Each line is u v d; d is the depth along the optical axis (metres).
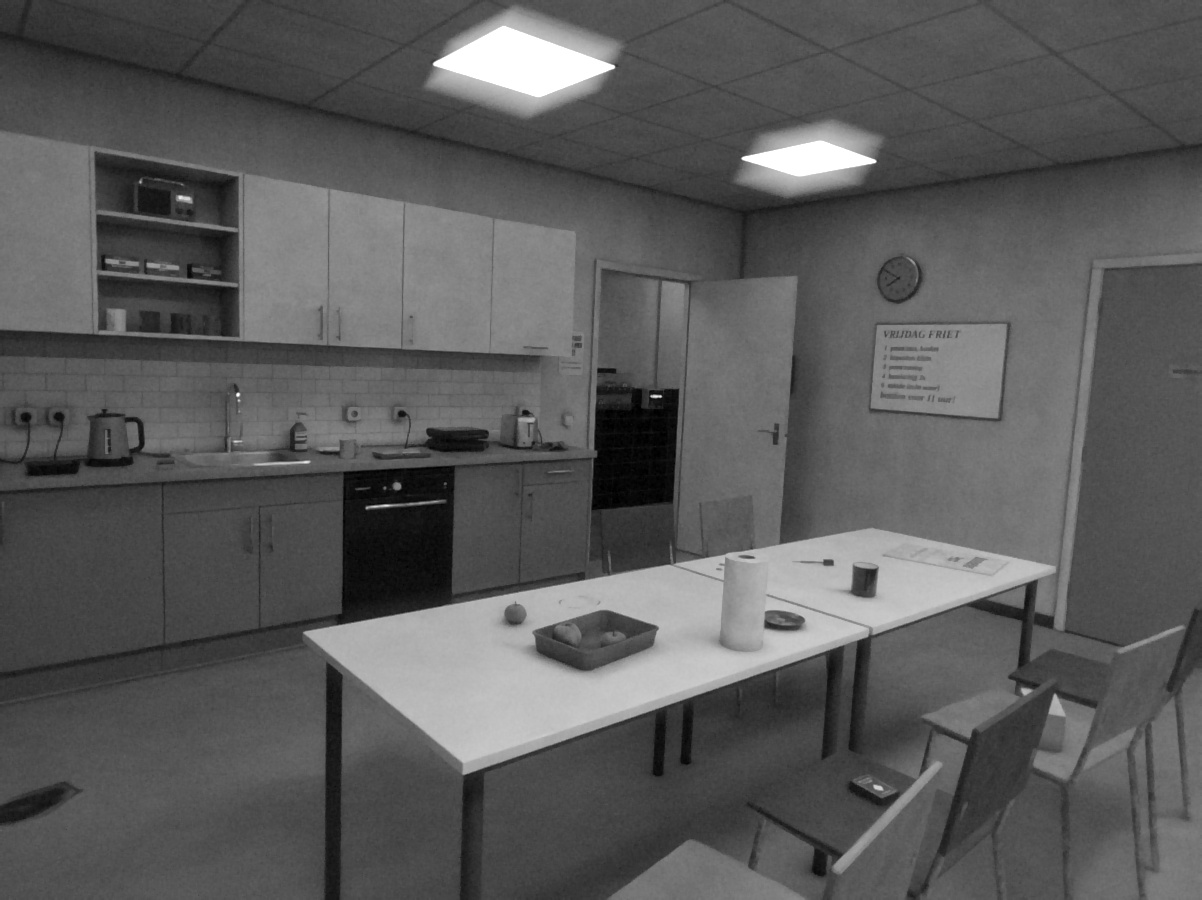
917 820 1.275
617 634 1.945
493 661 1.864
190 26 3.145
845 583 2.693
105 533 3.238
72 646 3.206
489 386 5.000
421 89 3.772
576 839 2.417
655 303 8.017
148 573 3.355
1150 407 4.282
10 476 3.054
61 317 3.269
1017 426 4.813
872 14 2.771
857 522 5.676
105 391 3.674
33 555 3.089
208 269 3.679
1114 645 4.439
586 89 3.668
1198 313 4.106
